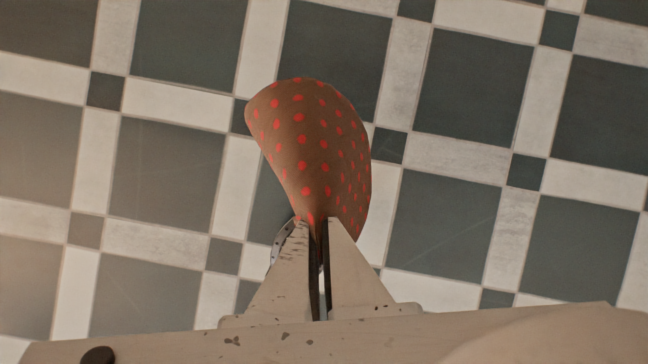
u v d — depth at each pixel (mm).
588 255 462
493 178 454
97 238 455
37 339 464
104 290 460
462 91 446
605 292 465
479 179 454
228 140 448
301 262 150
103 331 464
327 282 144
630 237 460
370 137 449
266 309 133
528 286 464
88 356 101
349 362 98
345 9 438
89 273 458
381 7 438
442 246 459
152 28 438
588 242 460
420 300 464
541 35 442
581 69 445
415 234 458
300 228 165
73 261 457
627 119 450
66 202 452
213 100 444
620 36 443
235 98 444
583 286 464
